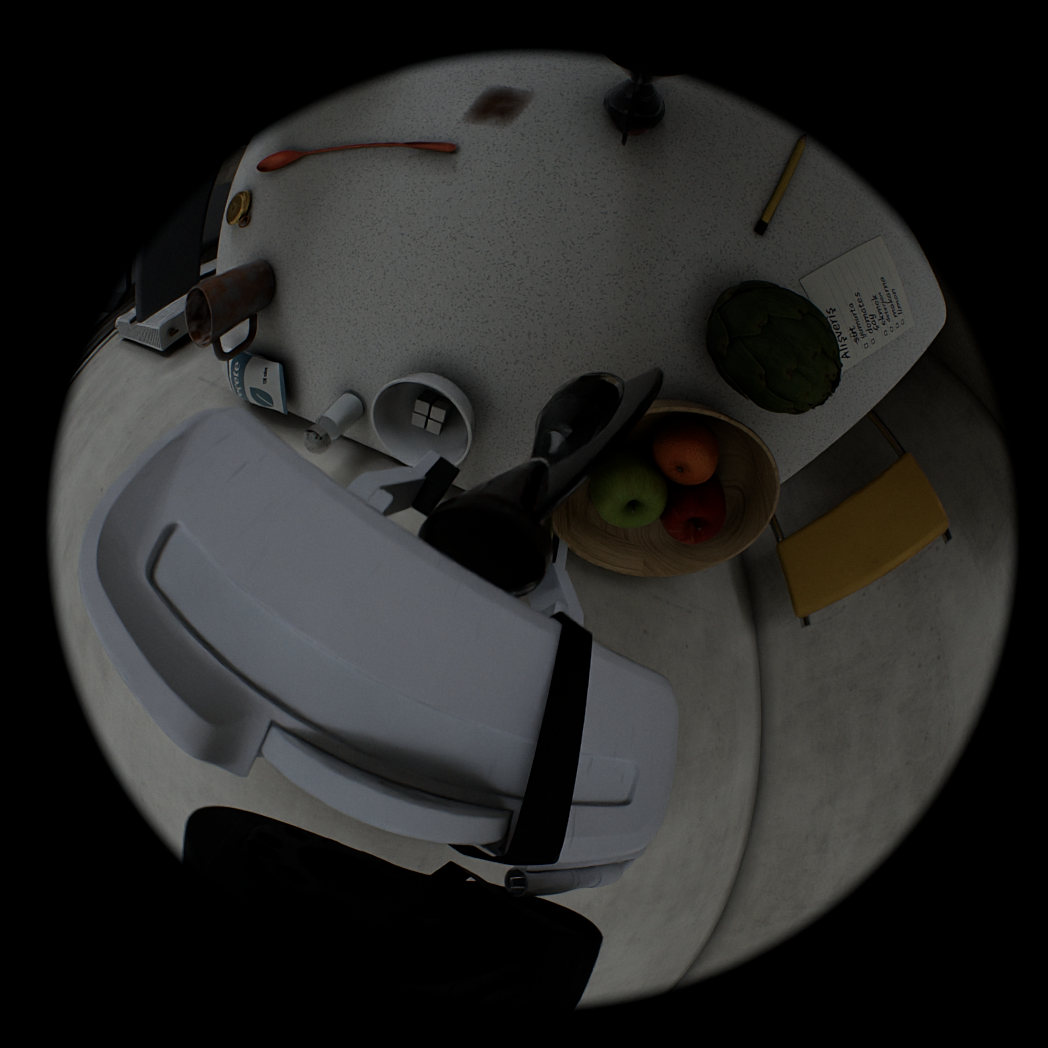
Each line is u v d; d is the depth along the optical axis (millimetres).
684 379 224
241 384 232
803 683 415
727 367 150
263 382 242
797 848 155
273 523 51
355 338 234
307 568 52
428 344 239
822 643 415
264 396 258
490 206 131
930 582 189
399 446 298
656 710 91
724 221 102
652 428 260
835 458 508
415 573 69
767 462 199
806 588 394
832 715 307
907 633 216
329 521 61
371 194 109
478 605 75
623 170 91
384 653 54
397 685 52
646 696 92
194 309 100
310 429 243
